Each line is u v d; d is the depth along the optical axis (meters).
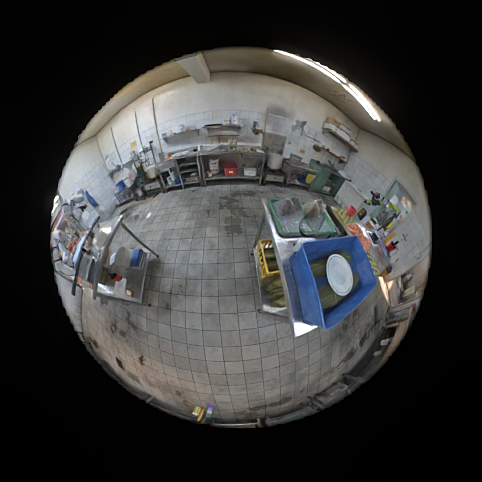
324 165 2.097
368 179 1.284
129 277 0.804
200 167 1.977
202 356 0.602
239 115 1.283
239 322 0.880
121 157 1.135
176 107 0.804
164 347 0.564
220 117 1.285
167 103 0.619
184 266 1.192
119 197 1.747
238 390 0.321
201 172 2.100
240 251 1.363
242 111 1.198
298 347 0.665
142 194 1.975
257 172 2.398
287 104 0.939
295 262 0.380
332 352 0.490
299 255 0.349
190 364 0.505
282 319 0.424
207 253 1.319
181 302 0.940
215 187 2.244
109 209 1.626
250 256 1.329
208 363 0.555
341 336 0.605
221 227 1.571
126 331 0.481
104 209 1.402
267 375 0.468
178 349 0.598
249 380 0.432
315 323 0.215
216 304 0.978
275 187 2.405
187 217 1.666
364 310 0.720
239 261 1.284
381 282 0.915
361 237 0.509
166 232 1.468
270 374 0.474
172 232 1.474
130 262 0.795
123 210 1.831
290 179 2.399
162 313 0.817
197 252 1.316
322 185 2.304
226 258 1.297
